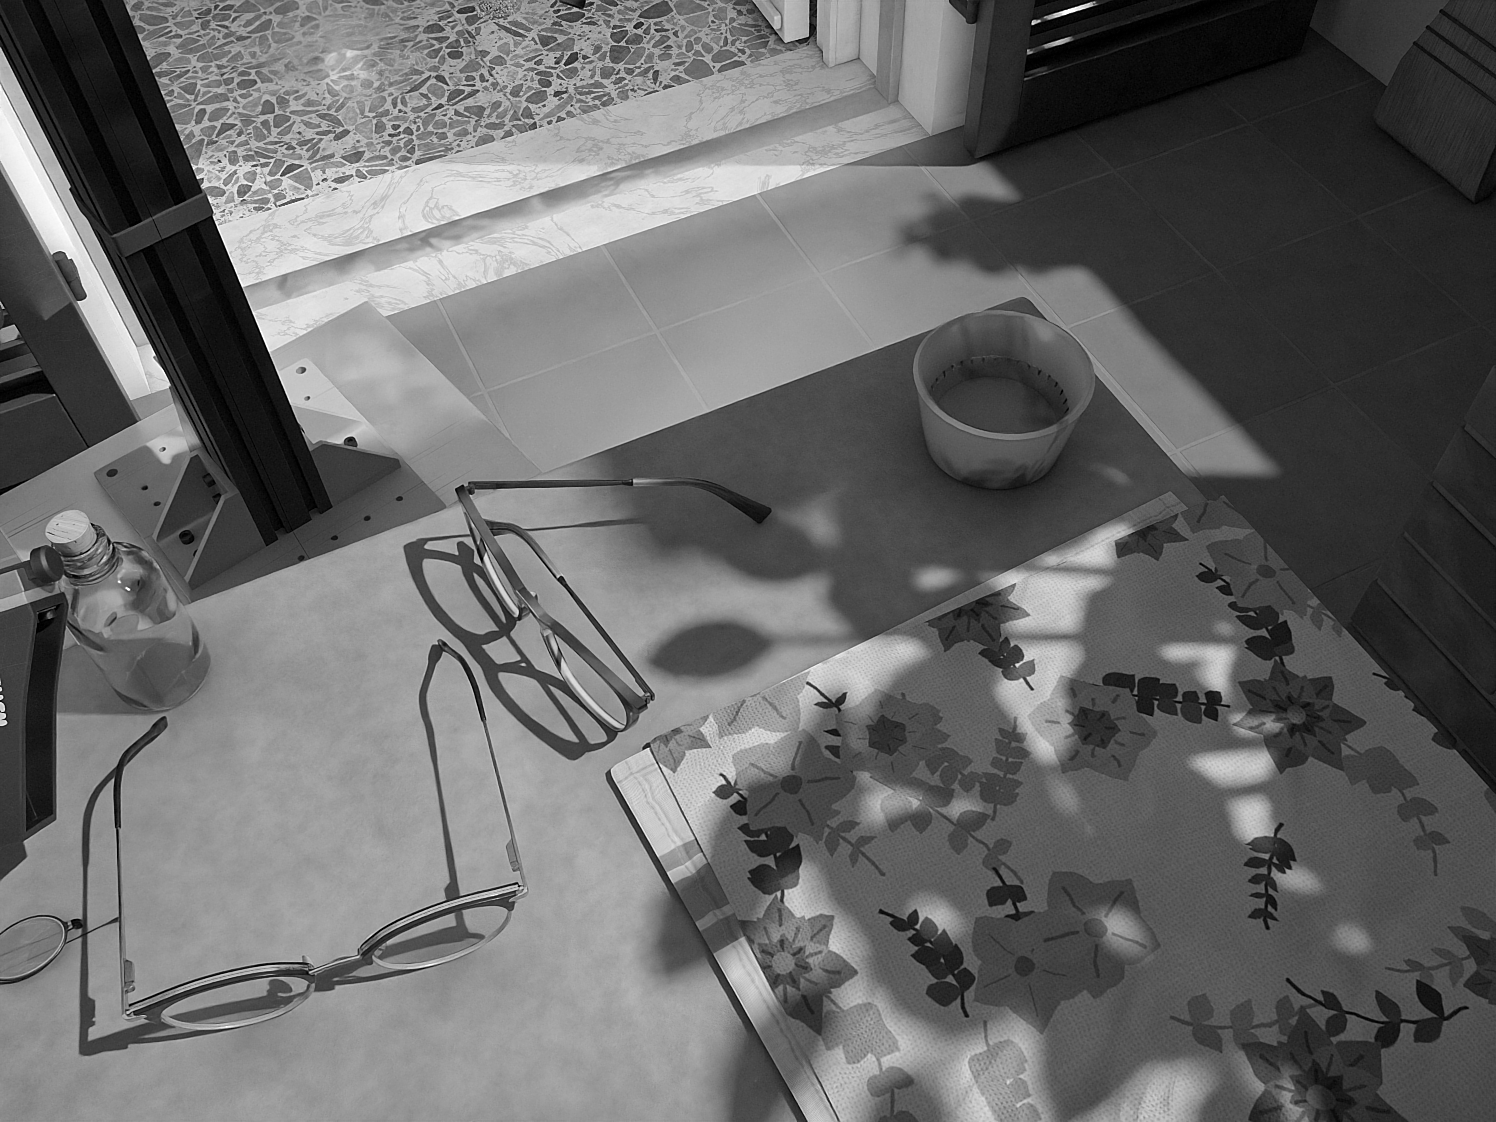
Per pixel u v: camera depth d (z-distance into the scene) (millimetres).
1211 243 2018
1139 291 1962
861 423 668
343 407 1197
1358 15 2231
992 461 617
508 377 1887
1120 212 2062
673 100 2247
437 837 543
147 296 900
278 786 558
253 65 2326
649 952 514
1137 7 2177
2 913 528
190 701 583
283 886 533
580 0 672
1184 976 500
